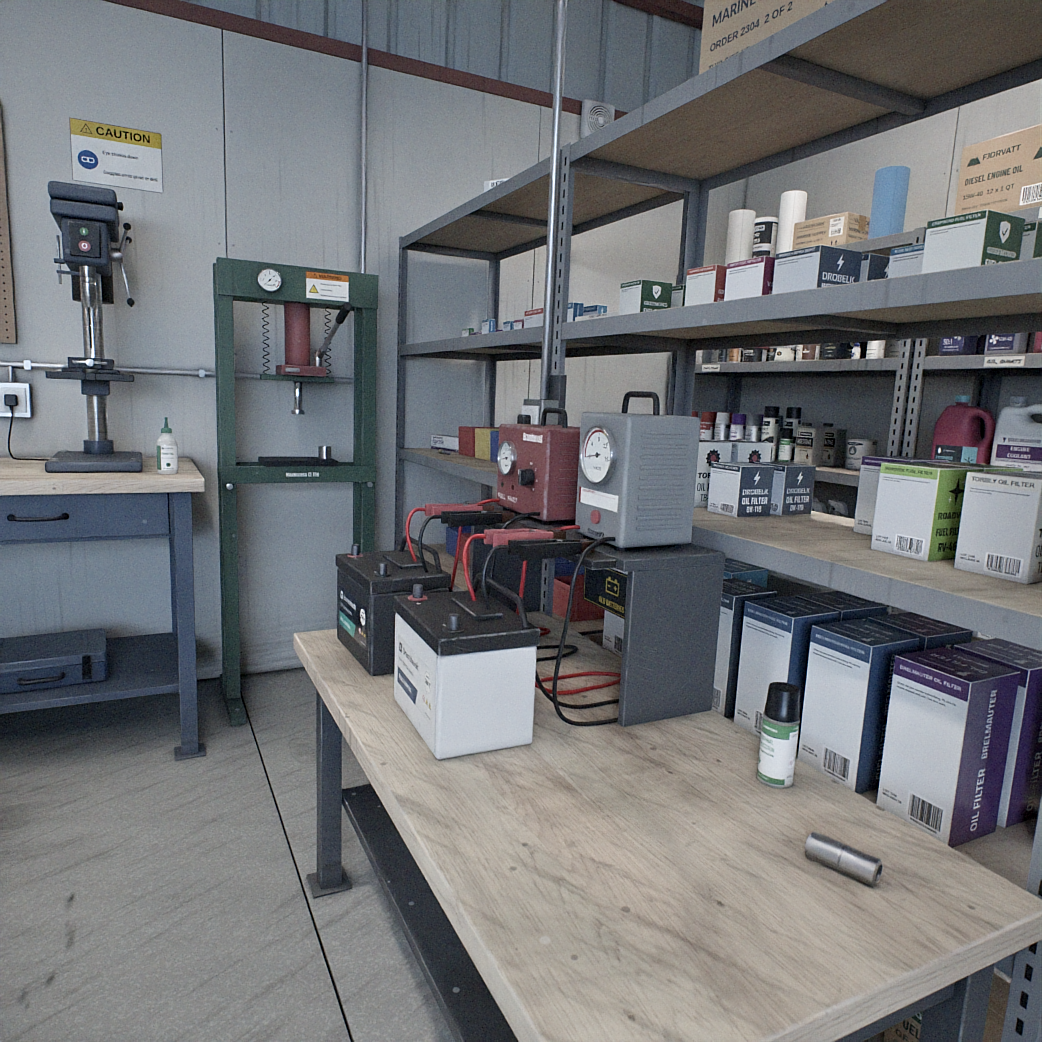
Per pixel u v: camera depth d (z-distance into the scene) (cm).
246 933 163.4
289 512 306.4
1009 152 229.2
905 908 86.0
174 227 271.6
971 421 248.8
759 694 148.5
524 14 323.7
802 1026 69.4
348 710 132.7
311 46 282.4
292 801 216.1
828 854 92.2
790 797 109.4
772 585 375.4
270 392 295.5
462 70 315.7
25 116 247.4
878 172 273.9
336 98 289.0
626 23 345.7
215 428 288.6
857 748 128.4
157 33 259.9
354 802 175.7
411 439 324.5
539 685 132.0
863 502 144.2
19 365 254.3
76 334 263.5
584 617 224.6
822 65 133.2
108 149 258.8
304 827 203.6
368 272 304.9
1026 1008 92.8
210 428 287.8
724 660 157.5
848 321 146.3
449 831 97.3
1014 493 107.6
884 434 315.8
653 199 223.5
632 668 129.2
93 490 212.0
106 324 267.0
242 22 271.1
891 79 137.6
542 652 167.2
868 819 104.4
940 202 290.5
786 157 177.6
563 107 331.4
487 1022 115.7
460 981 123.5
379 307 309.2
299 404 274.4
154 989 147.3
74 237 219.7
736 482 158.4
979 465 129.4
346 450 312.7
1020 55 126.5
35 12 244.2
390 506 325.2
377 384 314.0
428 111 305.2
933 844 99.0
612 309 358.7
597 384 361.7
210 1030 138.5
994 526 110.2
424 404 324.6
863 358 298.2
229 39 269.8
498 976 74.2
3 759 233.0
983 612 96.1
